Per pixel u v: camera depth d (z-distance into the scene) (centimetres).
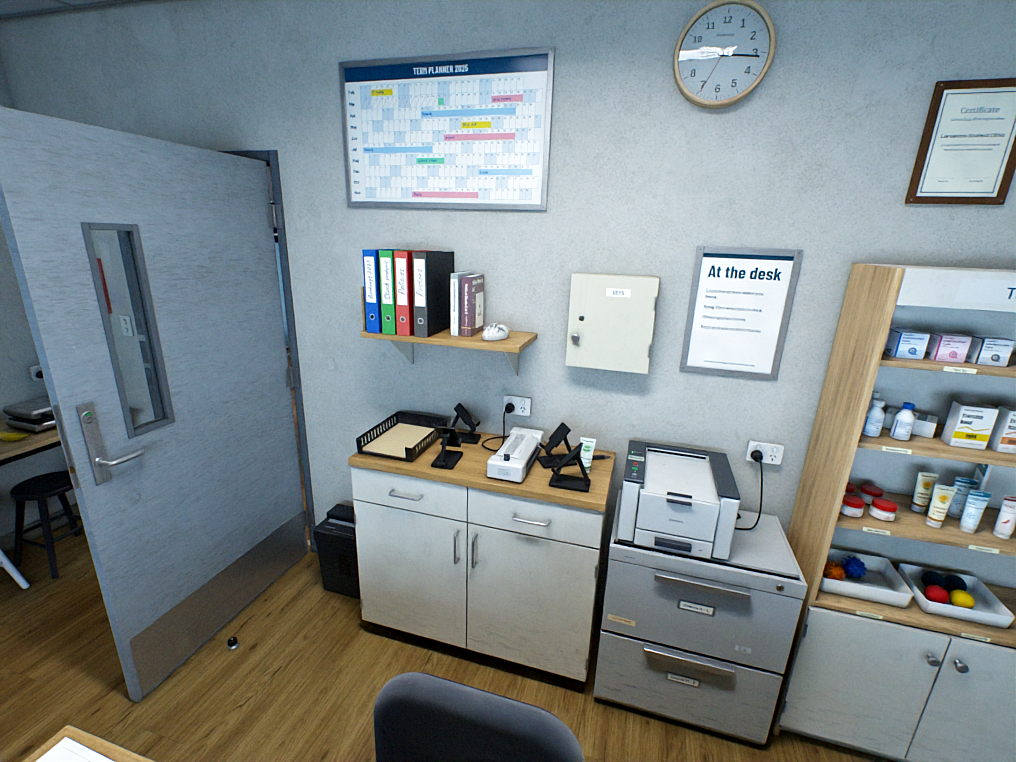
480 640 196.3
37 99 238.7
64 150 139.2
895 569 168.3
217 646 207.9
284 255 222.0
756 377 177.5
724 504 154.0
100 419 156.9
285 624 220.7
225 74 206.0
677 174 167.6
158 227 167.9
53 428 244.2
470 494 177.8
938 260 153.3
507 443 189.1
